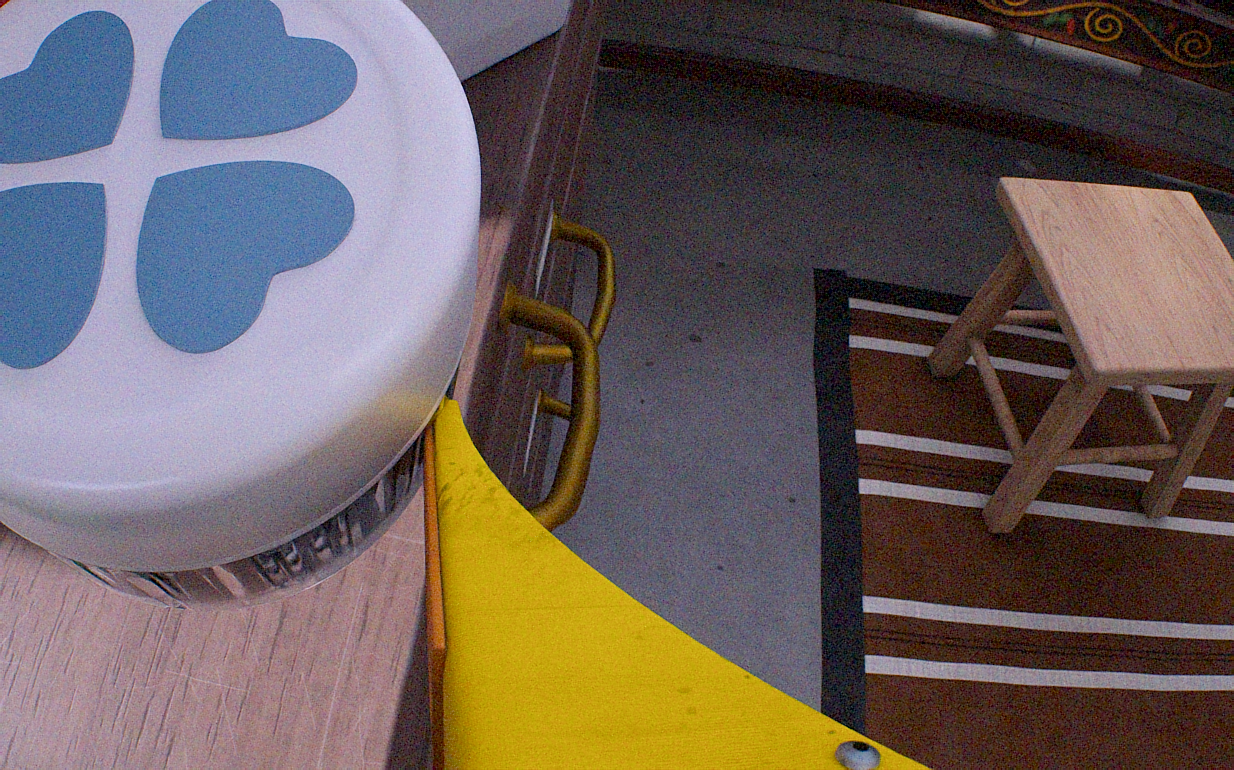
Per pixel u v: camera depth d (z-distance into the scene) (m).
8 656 0.221
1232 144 1.788
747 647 1.126
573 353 0.424
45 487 0.097
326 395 0.107
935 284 1.533
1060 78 1.751
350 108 0.122
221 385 0.105
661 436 1.298
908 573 1.200
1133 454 1.193
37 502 0.098
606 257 0.658
